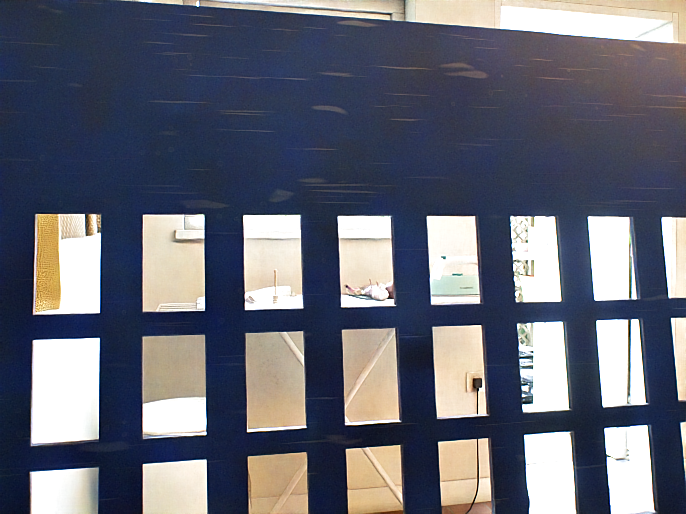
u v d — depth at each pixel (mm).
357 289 2406
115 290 213
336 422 223
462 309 239
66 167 214
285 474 2473
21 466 200
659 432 250
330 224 232
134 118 221
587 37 265
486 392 238
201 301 2152
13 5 217
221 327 219
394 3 2656
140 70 224
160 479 1562
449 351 2608
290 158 231
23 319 206
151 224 2341
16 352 204
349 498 2517
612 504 2611
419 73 247
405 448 228
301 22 239
